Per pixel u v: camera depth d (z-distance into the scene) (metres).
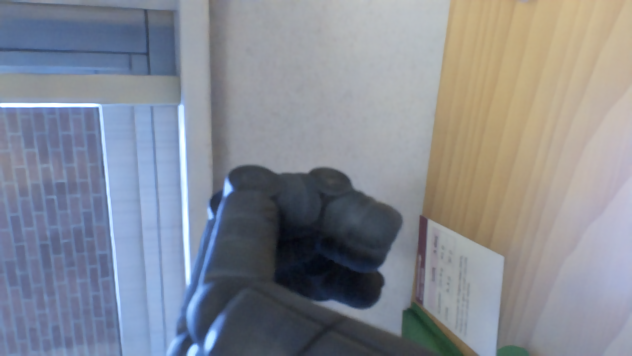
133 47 0.560
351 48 0.490
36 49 0.536
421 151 0.552
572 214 0.345
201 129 0.424
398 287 0.607
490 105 0.427
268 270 0.099
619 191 0.308
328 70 0.491
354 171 0.536
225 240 0.100
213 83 0.463
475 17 0.442
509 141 0.405
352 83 0.502
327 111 0.504
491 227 0.433
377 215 0.121
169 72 0.580
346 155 0.527
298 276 0.163
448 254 0.501
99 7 0.538
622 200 0.307
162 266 0.659
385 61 0.505
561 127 0.351
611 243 0.316
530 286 0.389
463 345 0.485
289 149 0.506
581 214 0.338
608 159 0.315
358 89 0.506
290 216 0.122
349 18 0.479
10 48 0.528
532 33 0.374
